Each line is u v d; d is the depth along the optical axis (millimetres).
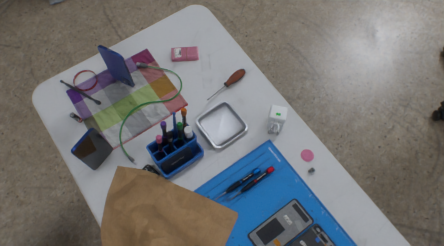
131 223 907
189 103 1100
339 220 963
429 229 1554
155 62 1156
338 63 1876
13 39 1947
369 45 1917
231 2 2036
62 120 1081
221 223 956
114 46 1182
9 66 1882
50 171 1663
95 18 1999
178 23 1216
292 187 995
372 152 1687
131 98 1105
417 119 1750
